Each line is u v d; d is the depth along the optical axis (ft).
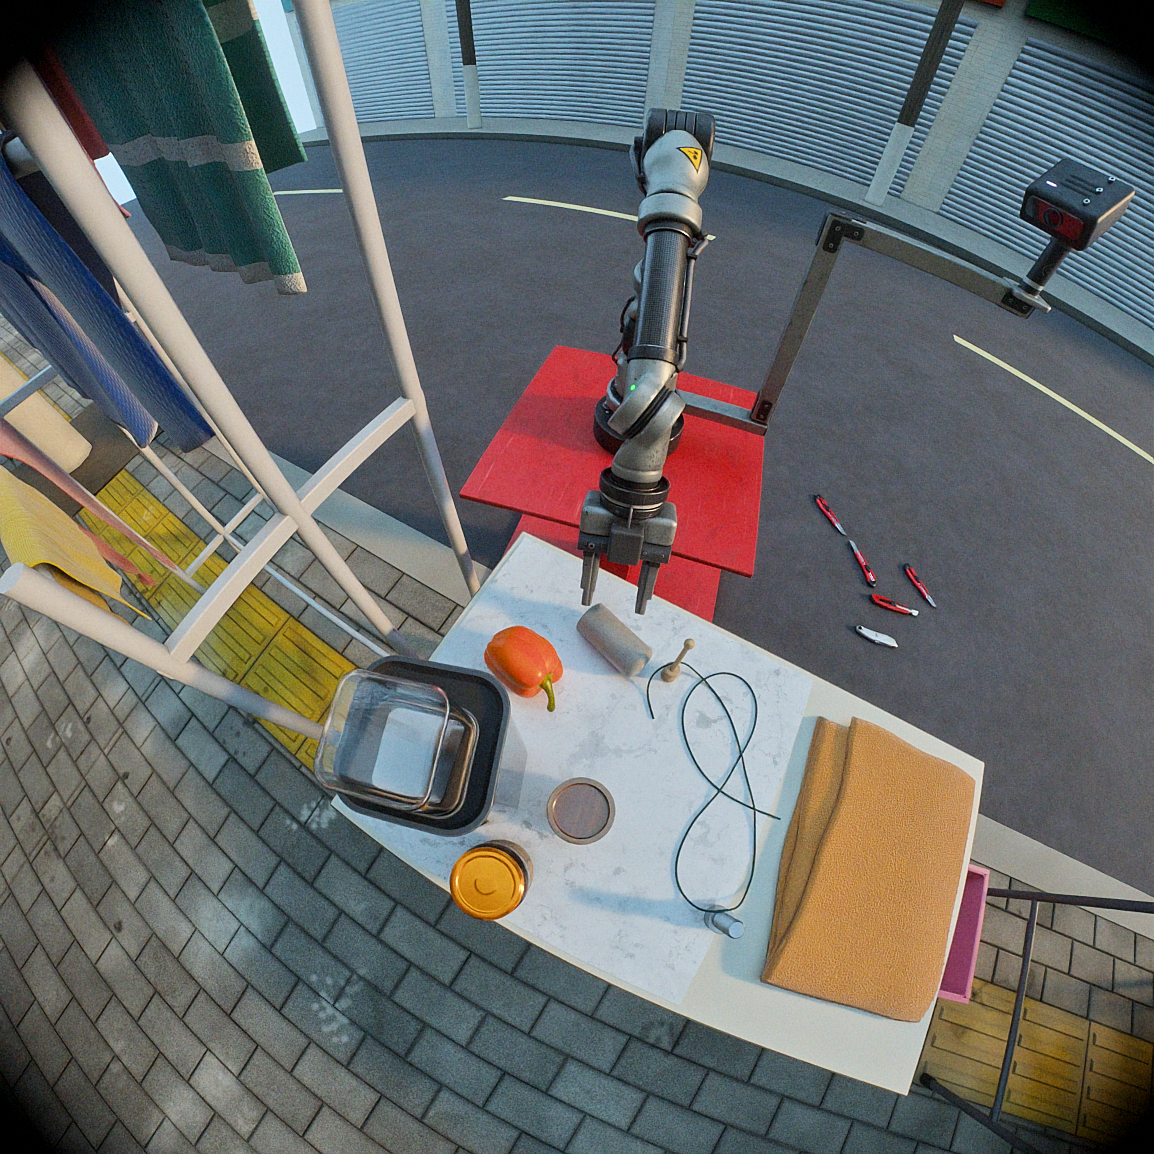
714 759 1.646
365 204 0.795
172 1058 1.888
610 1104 2.074
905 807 1.479
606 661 1.832
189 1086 1.817
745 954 1.282
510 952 2.618
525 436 2.666
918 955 1.185
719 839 1.494
